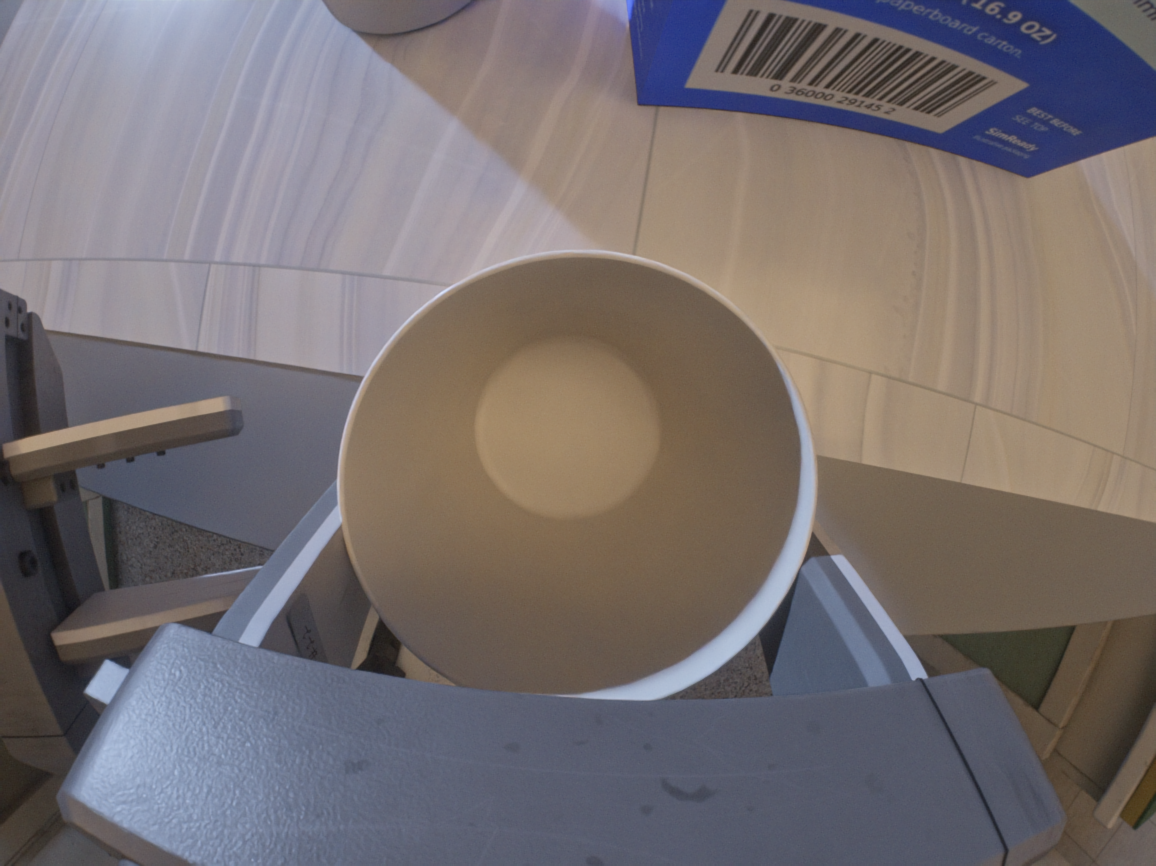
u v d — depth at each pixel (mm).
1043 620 203
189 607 91
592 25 162
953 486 189
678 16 110
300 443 179
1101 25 54
